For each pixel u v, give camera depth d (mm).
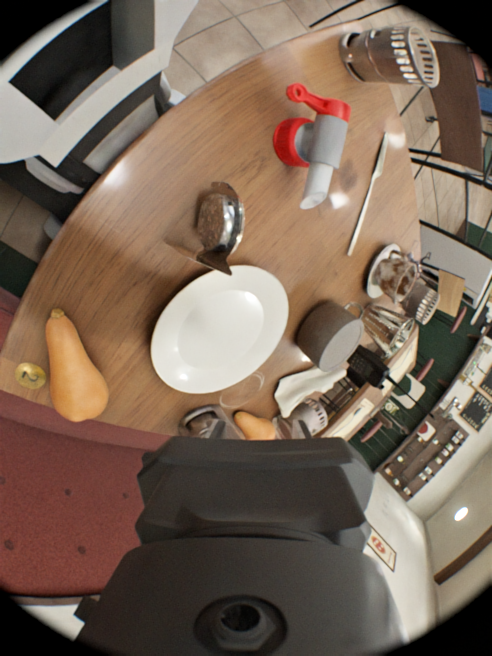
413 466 3740
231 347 361
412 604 727
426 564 1468
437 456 3526
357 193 326
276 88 183
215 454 108
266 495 81
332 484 84
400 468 3881
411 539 1984
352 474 96
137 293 249
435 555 1657
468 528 1559
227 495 81
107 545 447
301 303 399
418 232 496
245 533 55
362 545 58
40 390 236
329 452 105
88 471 614
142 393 329
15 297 433
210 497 80
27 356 208
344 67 186
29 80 57
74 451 628
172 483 87
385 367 551
